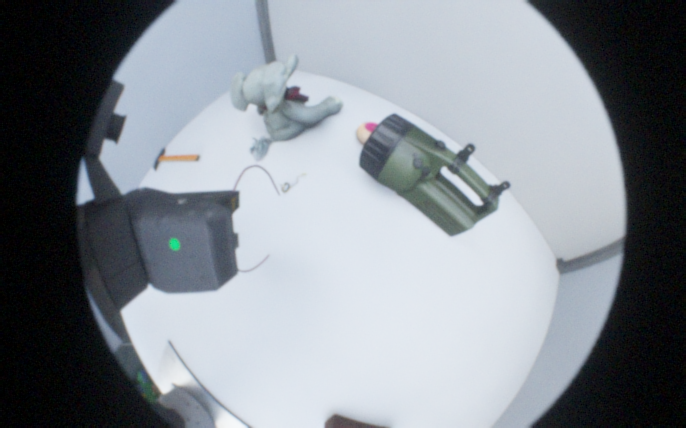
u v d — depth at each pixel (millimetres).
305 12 267
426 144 220
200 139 379
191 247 52
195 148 365
